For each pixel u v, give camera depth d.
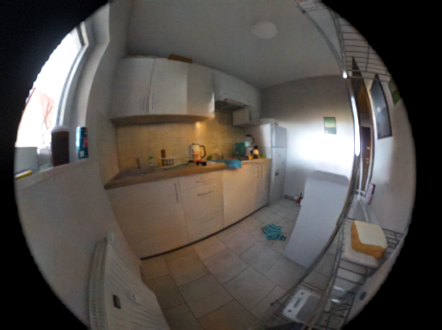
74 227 0.159
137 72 0.662
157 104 0.884
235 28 0.532
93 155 0.429
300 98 1.448
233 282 0.679
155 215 0.825
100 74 0.286
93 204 0.361
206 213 1.118
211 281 0.701
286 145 1.844
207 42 0.788
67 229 0.117
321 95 1.086
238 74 1.585
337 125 1.025
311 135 1.491
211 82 1.138
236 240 1.221
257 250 1.022
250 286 0.613
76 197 0.223
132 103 0.745
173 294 0.534
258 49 0.852
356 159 0.144
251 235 1.277
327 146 1.275
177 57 0.849
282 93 1.713
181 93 0.985
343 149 1.025
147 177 0.739
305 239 0.654
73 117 0.230
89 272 0.118
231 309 0.419
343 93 0.712
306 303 0.136
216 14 0.334
